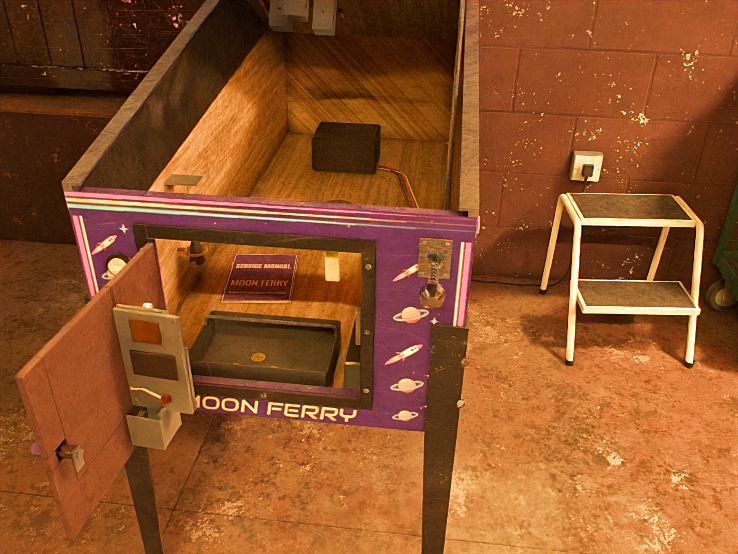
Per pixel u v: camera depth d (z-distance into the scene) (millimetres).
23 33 2324
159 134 1208
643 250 2419
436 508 1190
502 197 2376
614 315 2335
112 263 994
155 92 1178
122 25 2272
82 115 2398
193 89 1355
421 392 1065
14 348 2131
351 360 1130
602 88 2149
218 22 1472
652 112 2170
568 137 2241
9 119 2441
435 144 2155
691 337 2087
